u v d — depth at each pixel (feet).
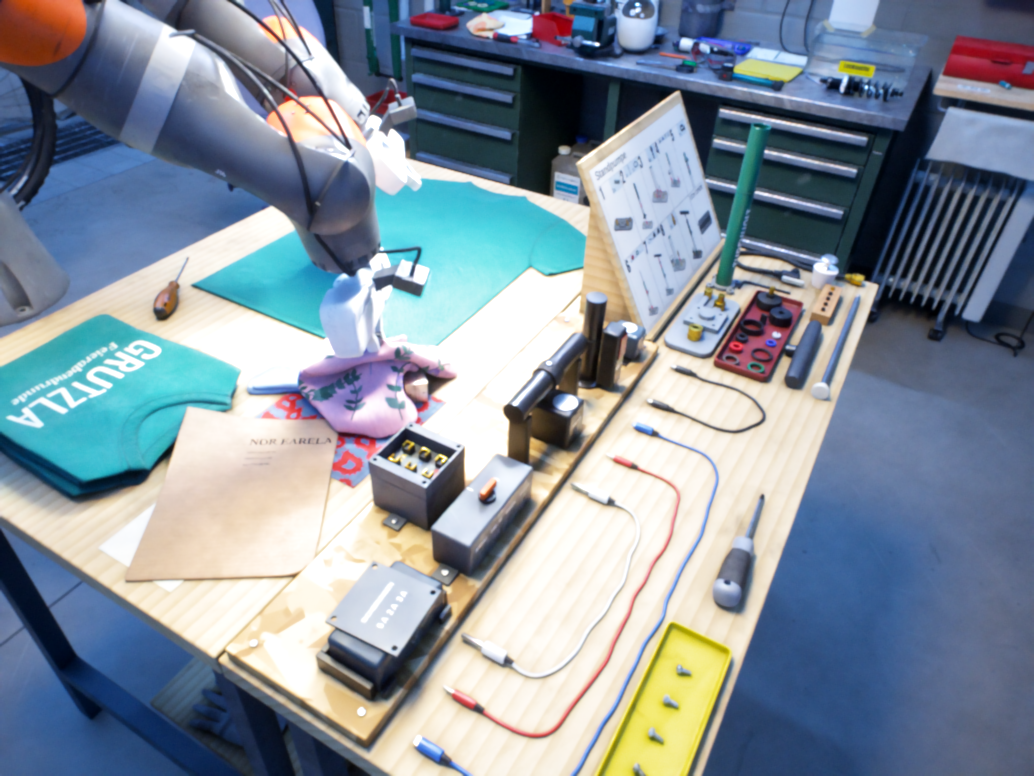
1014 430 8.050
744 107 8.739
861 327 4.383
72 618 5.847
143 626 5.812
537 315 4.369
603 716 2.451
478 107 9.576
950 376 8.798
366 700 2.406
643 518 3.142
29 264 4.146
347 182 2.779
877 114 7.183
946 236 9.490
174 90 2.522
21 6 2.192
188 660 5.597
